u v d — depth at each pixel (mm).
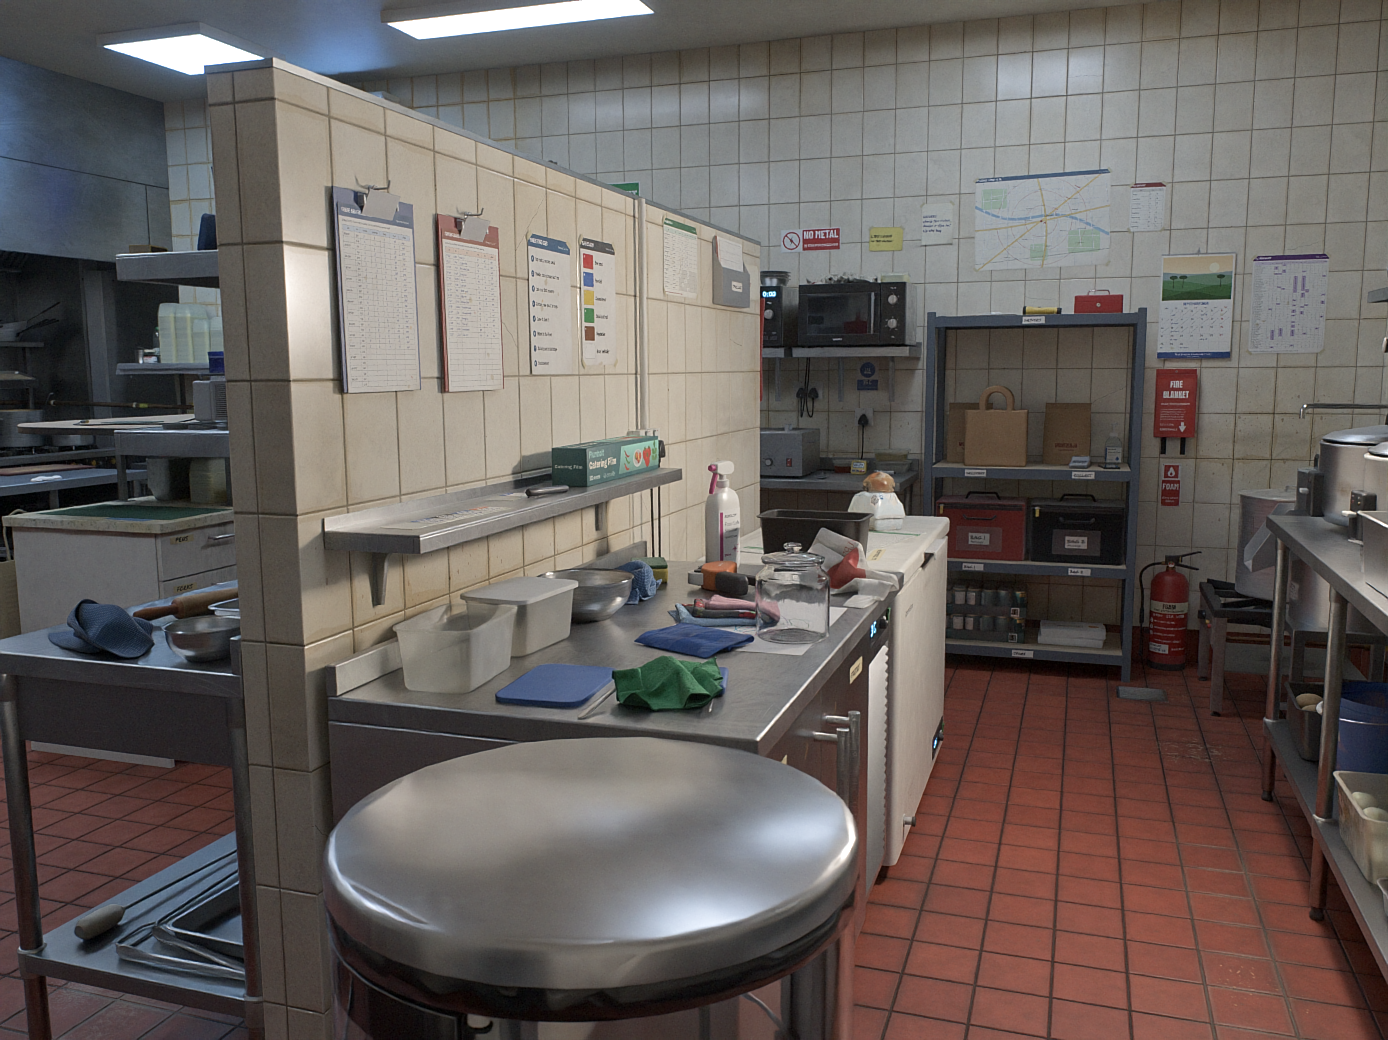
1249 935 2770
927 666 3541
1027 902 2948
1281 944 2727
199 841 3366
